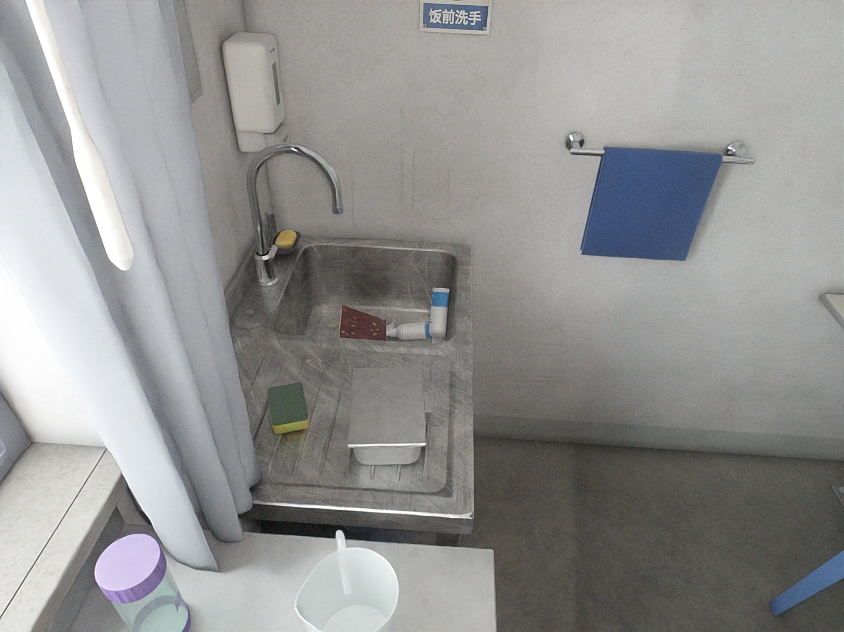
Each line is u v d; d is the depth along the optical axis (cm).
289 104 142.7
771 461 210.6
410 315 166.5
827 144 141.4
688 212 145.7
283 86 140.1
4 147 44.1
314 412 109.6
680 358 186.2
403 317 165.7
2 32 45.2
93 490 79.8
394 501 94.0
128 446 66.6
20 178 45.8
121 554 67.1
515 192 153.8
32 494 79.0
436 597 81.7
